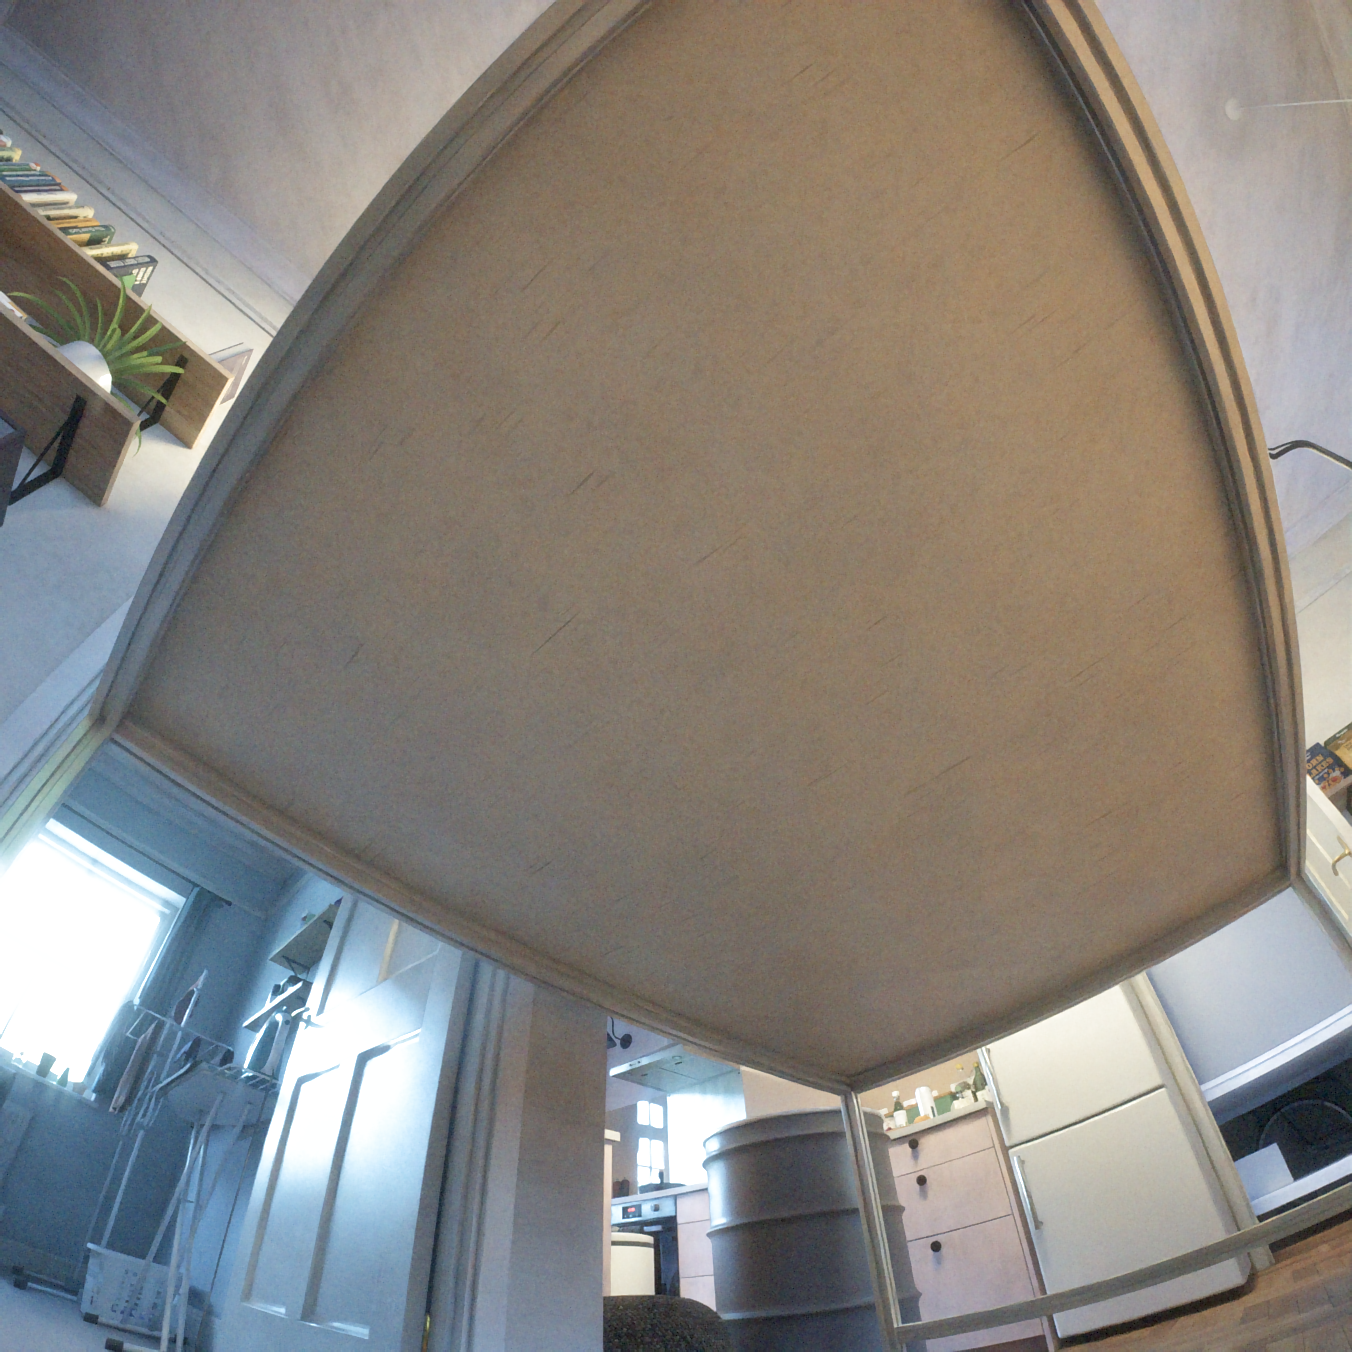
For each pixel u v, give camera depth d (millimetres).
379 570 614
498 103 357
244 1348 847
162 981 2924
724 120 395
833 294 479
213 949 3386
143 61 1392
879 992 1225
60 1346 771
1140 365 507
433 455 548
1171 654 723
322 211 1852
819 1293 1311
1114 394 526
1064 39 318
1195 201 1841
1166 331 485
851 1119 1482
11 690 716
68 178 1280
